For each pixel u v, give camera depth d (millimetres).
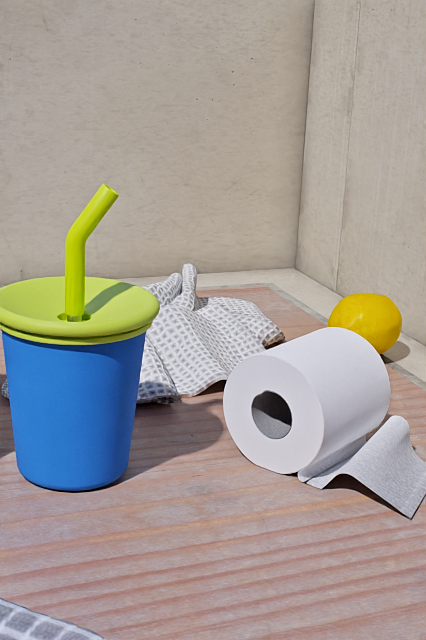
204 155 1111
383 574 596
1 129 1030
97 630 535
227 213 1139
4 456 711
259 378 699
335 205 1094
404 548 624
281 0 1093
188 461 717
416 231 965
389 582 589
